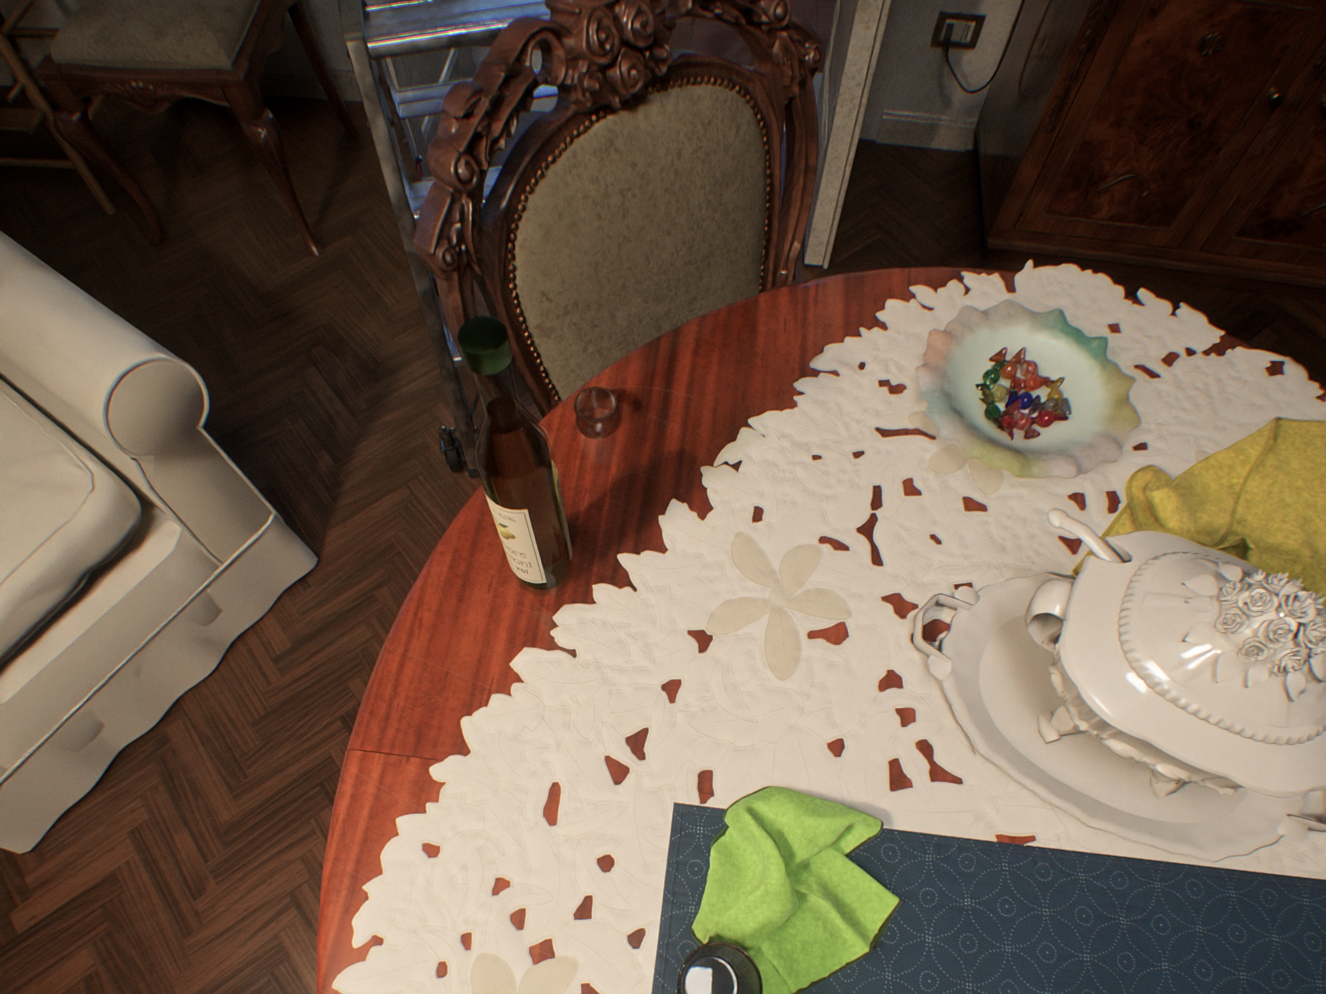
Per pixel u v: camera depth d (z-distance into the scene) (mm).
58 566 1196
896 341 868
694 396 839
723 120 841
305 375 1844
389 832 666
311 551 1625
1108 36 1448
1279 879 649
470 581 755
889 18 1878
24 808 1360
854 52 1492
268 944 1369
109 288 1954
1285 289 1935
